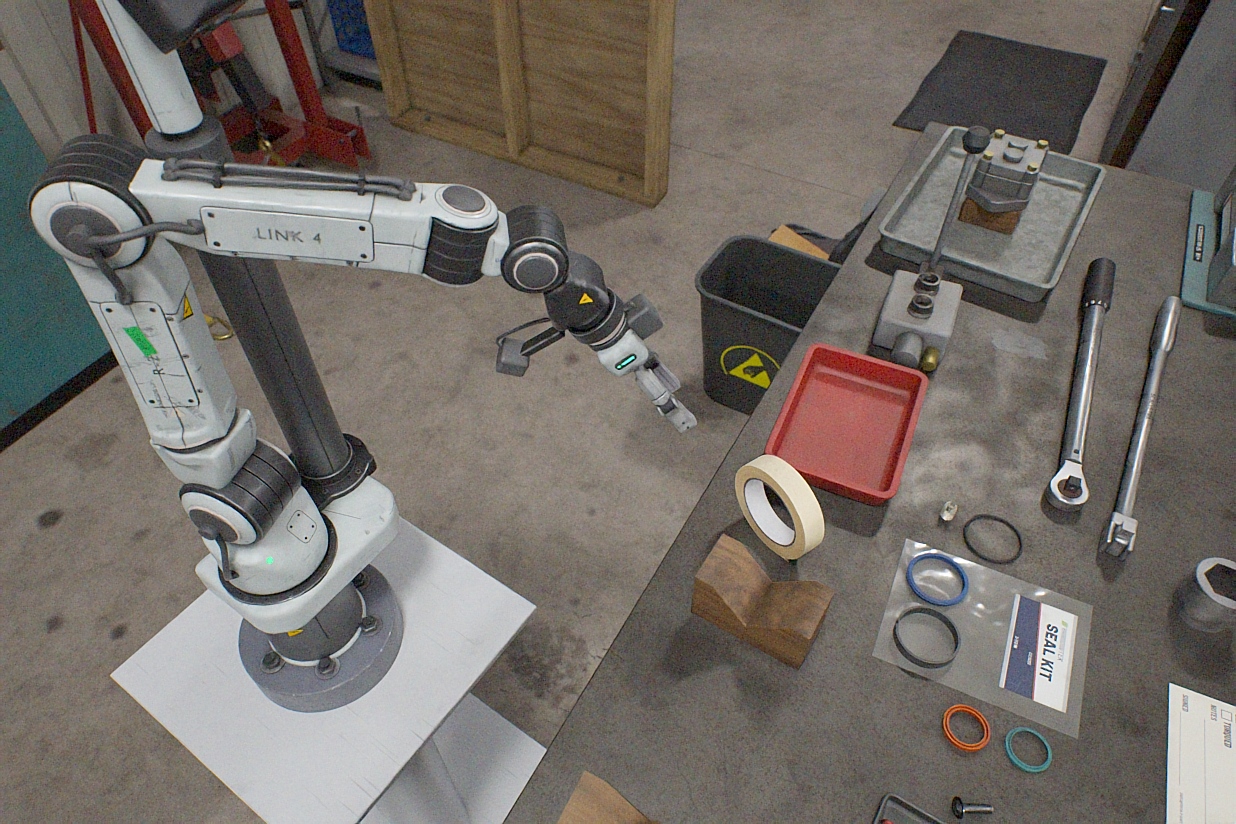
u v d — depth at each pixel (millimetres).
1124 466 976
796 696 799
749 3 3834
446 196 542
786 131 3097
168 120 571
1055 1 3808
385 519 845
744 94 3282
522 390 2245
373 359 2330
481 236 546
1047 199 1324
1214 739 766
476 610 978
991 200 1224
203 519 705
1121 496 928
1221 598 802
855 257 1238
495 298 2495
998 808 730
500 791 1553
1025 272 1206
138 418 2196
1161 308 1130
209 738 883
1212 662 816
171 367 601
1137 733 772
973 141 1011
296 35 2569
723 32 3642
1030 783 744
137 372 601
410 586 1000
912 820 722
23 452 2124
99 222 498
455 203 539
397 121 3131
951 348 1109
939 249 1122
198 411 635
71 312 2096
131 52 536
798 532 838
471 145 3018
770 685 806
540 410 2197
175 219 520
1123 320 1141
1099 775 748
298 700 875
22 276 1957
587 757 764
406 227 538
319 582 797
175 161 521
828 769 754
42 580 1877
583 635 1773
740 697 799
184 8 481
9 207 1876
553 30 2625
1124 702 791
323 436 821
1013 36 3583
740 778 750
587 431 2147
